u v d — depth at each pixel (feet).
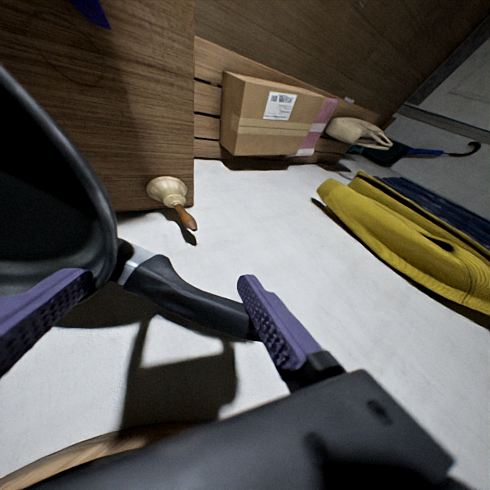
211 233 1.285
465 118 3.803
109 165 0.831
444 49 3.484
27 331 0.169
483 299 1.232
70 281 0.228
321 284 1.231
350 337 1.006
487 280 1.134
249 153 1.880
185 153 0.942
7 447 0.486
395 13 2.533
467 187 4.197
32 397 0.557
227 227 1.380
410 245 1.373
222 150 2.091
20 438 0.501
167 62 0.596
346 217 1.715
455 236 1.341
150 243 1.081
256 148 1.857
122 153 0.806
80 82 0.555
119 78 0.583
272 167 2.584
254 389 0.723
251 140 1.732
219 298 0.327
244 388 0.716
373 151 4.867
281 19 2.083
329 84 3.126
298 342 0.211
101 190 0.227
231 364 0.761
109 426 0.558
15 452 0.484
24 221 0.319
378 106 4.202
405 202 1.522
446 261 1.220
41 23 0.439
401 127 4.724
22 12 0.416
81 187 0.286
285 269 1.237
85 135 0.686
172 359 0.718
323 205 2.149
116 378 0.637
